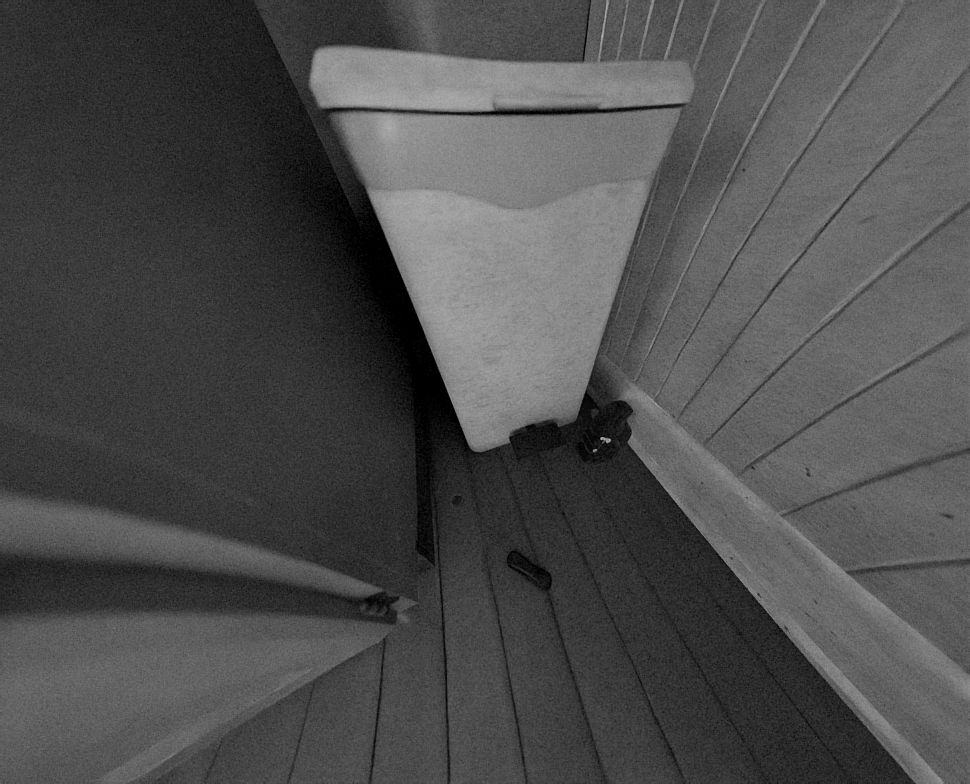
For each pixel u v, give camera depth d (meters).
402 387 0.507
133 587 0.109
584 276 0.347
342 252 0.367
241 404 0.142
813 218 0.256
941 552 0.251
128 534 0.099
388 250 0.562
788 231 0.272
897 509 0.261
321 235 0.311
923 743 0.301
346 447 0.234
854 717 0.330
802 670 0.349
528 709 0.323
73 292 0.099
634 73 0.227
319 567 0.168
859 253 0.238
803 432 0.301
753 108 0.281
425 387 0.762
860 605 0.301
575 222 0.292
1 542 0.087
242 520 0.128
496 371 0.415
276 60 0.360
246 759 0.321
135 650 0.115
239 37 0.284
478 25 0.422
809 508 0.318
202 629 0.129
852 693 0.331
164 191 0.141
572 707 0.324
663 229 0.397
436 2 0.400
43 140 0.110
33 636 0.094
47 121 0.113
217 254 0.156
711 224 0.334
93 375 0.097
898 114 0.217
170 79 0.175
